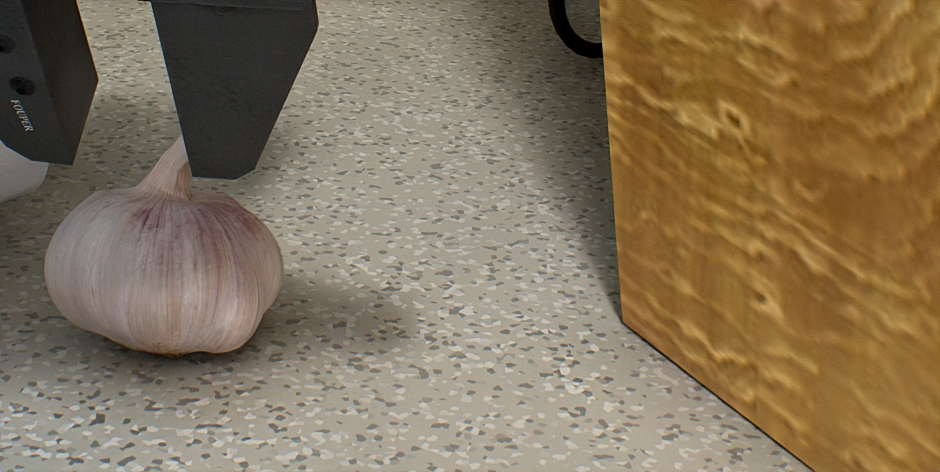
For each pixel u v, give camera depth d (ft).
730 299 1.591
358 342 1.696
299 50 1.368
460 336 1.717
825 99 1.435
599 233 1.944
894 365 1.417
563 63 2.431
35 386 1.592
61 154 1.513
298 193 1.998
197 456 1.503
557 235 1.934
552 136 2.190
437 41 2.485
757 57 1.501
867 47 1.382
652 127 1.651
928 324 1.375
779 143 1.495
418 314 1.753
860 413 1.463
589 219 1.976
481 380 1.643
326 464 1.502
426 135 2.172
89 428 1.534
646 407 1.614
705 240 1.609
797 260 1.500
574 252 1.898
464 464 1.513
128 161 2.054
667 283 1.673
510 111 2.259
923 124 1.343
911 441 1.414
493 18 2.589
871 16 1.372
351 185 2.025
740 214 1.558
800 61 1.453
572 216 1.981
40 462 1.482
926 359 1.383
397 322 1.736
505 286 1.817
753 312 1.565
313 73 2.345
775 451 1.558
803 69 1.452
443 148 2.138
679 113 1.611
